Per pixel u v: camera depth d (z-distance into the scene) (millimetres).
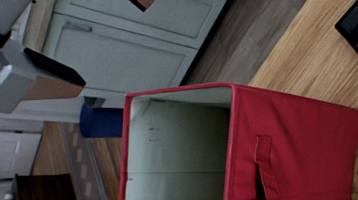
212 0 1853
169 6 1776
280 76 723
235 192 403
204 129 700
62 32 1632
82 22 1631
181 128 666
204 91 474
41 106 2604
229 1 2004
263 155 433
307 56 675
